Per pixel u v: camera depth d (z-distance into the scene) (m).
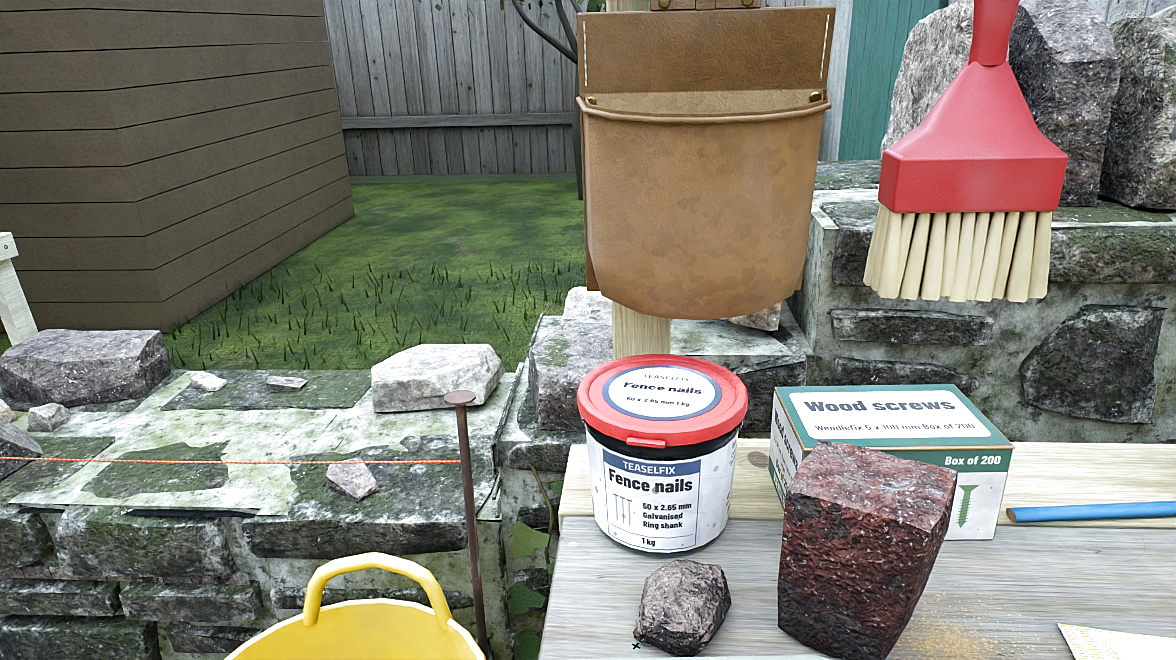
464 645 0.743
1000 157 0.452
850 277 0.761
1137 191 0.776
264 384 1.276
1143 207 0.777
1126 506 0.520
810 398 0.542
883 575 0.378
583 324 1.030
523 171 5.404
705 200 0.464
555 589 0.472
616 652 0.423
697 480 0.471
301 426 1.144
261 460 1.057
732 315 0.520
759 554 0.497
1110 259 0.728
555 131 5.277
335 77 5.258
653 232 0.481
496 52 5.105
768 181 0.462
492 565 0.936
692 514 0.481
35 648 1.018
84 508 0.963
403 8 5.042
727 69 0.483
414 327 2.764
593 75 0.489
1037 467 0.582
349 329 2.765
